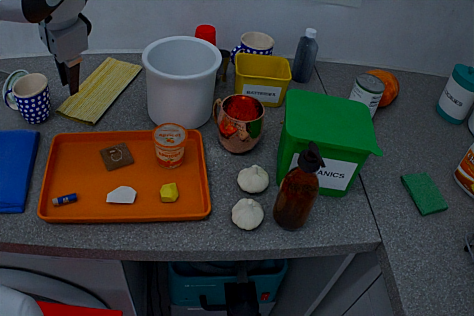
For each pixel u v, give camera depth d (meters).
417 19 1.045
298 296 1.145
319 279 0.978
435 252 0.694
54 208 0.669
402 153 0.887
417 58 1.154
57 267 0.814
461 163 0.815
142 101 0.907
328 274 0.920
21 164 0.707
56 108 0.860
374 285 0.796
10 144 0.734
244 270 1.076
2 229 0.619
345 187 0.741
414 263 0.673
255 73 0.972
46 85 0.771
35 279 0.813
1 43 0.964
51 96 0.889
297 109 0.707
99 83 0.929
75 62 0.595
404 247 0.698
